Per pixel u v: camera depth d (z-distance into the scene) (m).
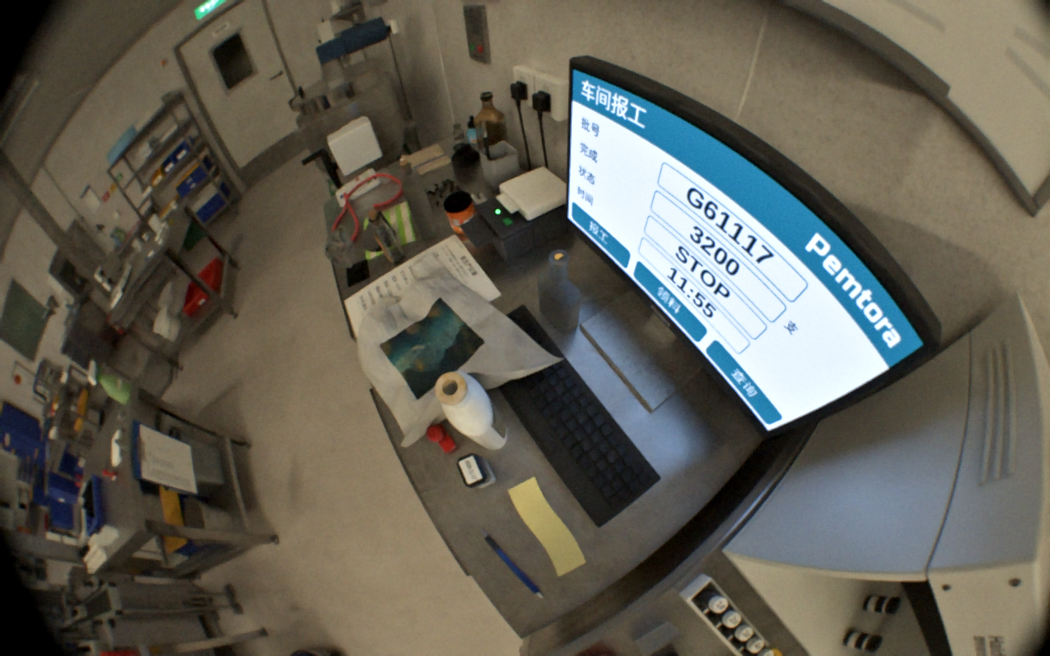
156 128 0.949
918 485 0.099
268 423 1.169
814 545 0.167
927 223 0.153
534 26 0.488
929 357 0.191
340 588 0.821
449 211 0.637
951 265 0.137
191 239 1.267
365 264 0.666
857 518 0.143
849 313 0.196
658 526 0.407
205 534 0.488
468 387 0.363
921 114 0.104
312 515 0.975
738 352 0.356
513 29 0.540
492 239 0.611
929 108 0.091
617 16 0.342
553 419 0.481
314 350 1.382
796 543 0.192
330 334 1.429
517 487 0.434
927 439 0.118
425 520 1.020
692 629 0.248
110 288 0.605
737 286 0.310
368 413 1.231
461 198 0.649
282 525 0.923
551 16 0.436
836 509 0.180
